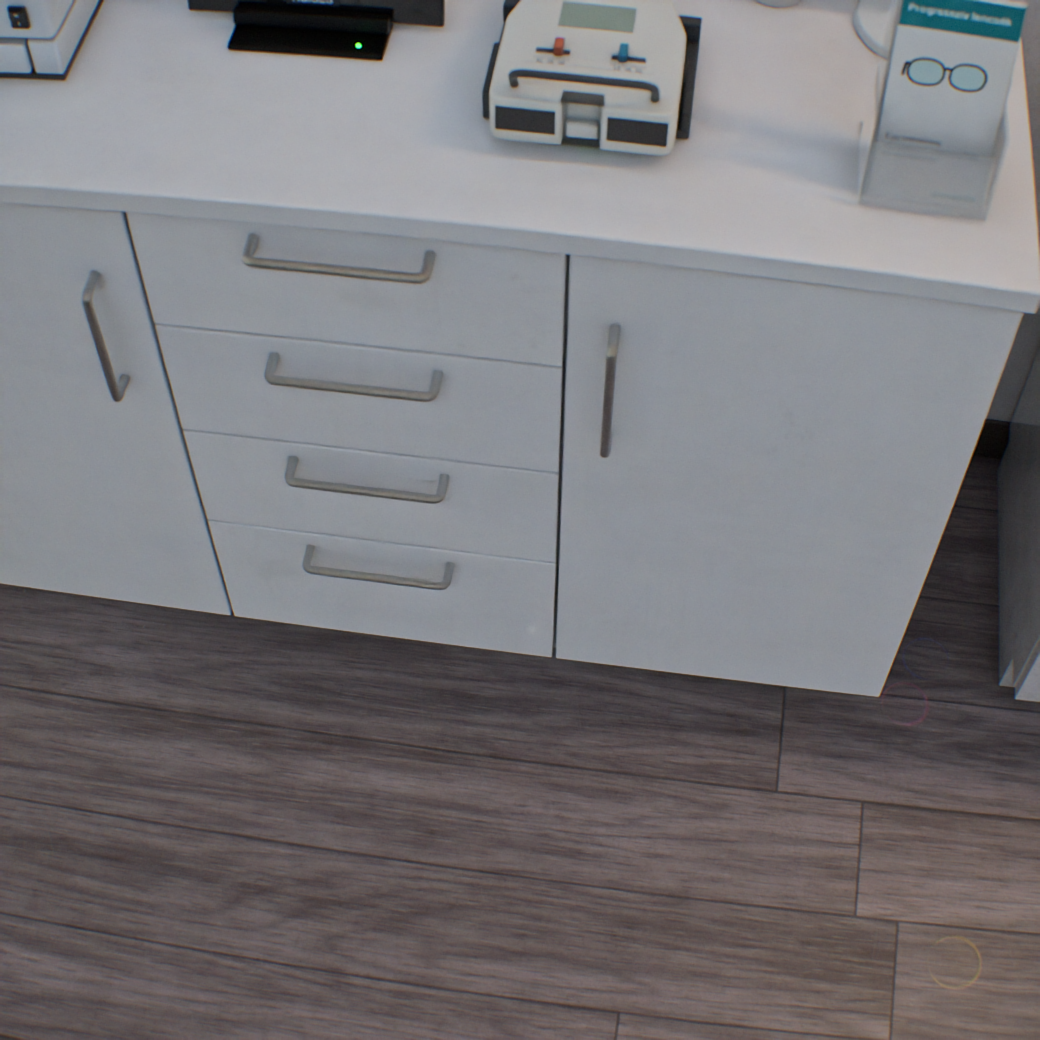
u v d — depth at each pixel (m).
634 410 1.625
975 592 2.210
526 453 1.711
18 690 2.128
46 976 1.920
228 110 1.497
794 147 1.472
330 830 2.029
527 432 1.680
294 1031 1.891
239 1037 1.885
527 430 1.678
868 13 1.557
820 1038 1.885
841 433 1.607
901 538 1.740
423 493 1.750
